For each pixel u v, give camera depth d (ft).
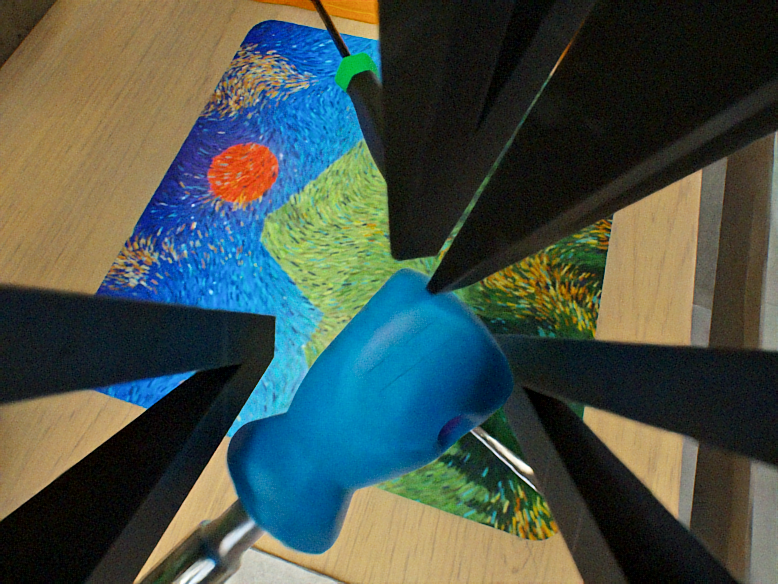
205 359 0.230
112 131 1.126
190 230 1.001
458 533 0.777
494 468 0.803
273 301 0.933
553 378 0.243
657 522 0.202
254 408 0.853
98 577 0.166
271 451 0.253
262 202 1.023
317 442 0.251
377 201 1.016
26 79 1.200
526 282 0.934
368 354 0.245
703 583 0.179
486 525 0.770
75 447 0.847
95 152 1.103
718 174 4.486
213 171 1.059
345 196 1.023
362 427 0.245
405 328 0.245
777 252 0.915
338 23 1.246
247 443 0.258
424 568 0.759
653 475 0.803
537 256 0.955
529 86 0.190
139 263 0.974
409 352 0.245
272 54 1.194
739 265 1.001
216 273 0.960
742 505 0.765
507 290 0.928
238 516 0.268
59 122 1.142
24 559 0.165
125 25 1.266
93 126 1.134
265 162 1.064
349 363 0.246
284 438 0.259
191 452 0.227
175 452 0.214
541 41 0.176
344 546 0.774
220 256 0.975
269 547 0.777
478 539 0.773
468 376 0.245
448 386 0.245
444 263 0.176
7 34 1.231
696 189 1.019
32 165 1.094
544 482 0.246
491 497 0.786
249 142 1.087
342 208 1.012
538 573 0.752
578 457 0.233
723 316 0.999
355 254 0.968
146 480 0.199
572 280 0.933
